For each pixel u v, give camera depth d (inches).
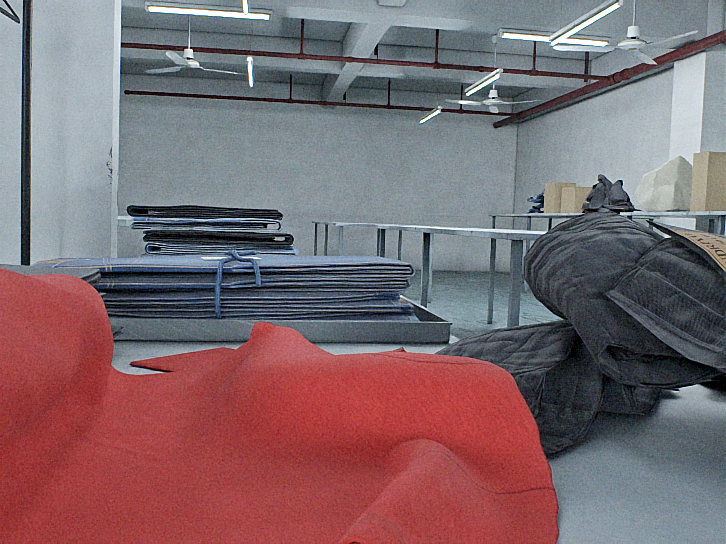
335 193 538.22
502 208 558.31
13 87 83.42
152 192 518.55
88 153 85.27
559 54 409.79
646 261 21.86
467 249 556.74
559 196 378.90
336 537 13.99
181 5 270.55
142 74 511.02
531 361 24.03
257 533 14.09
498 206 557.70
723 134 301.00
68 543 13.29
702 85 298.88
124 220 116.72
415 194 547.27
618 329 21.60
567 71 419.03
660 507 16.53
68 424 20.26
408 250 549.90
